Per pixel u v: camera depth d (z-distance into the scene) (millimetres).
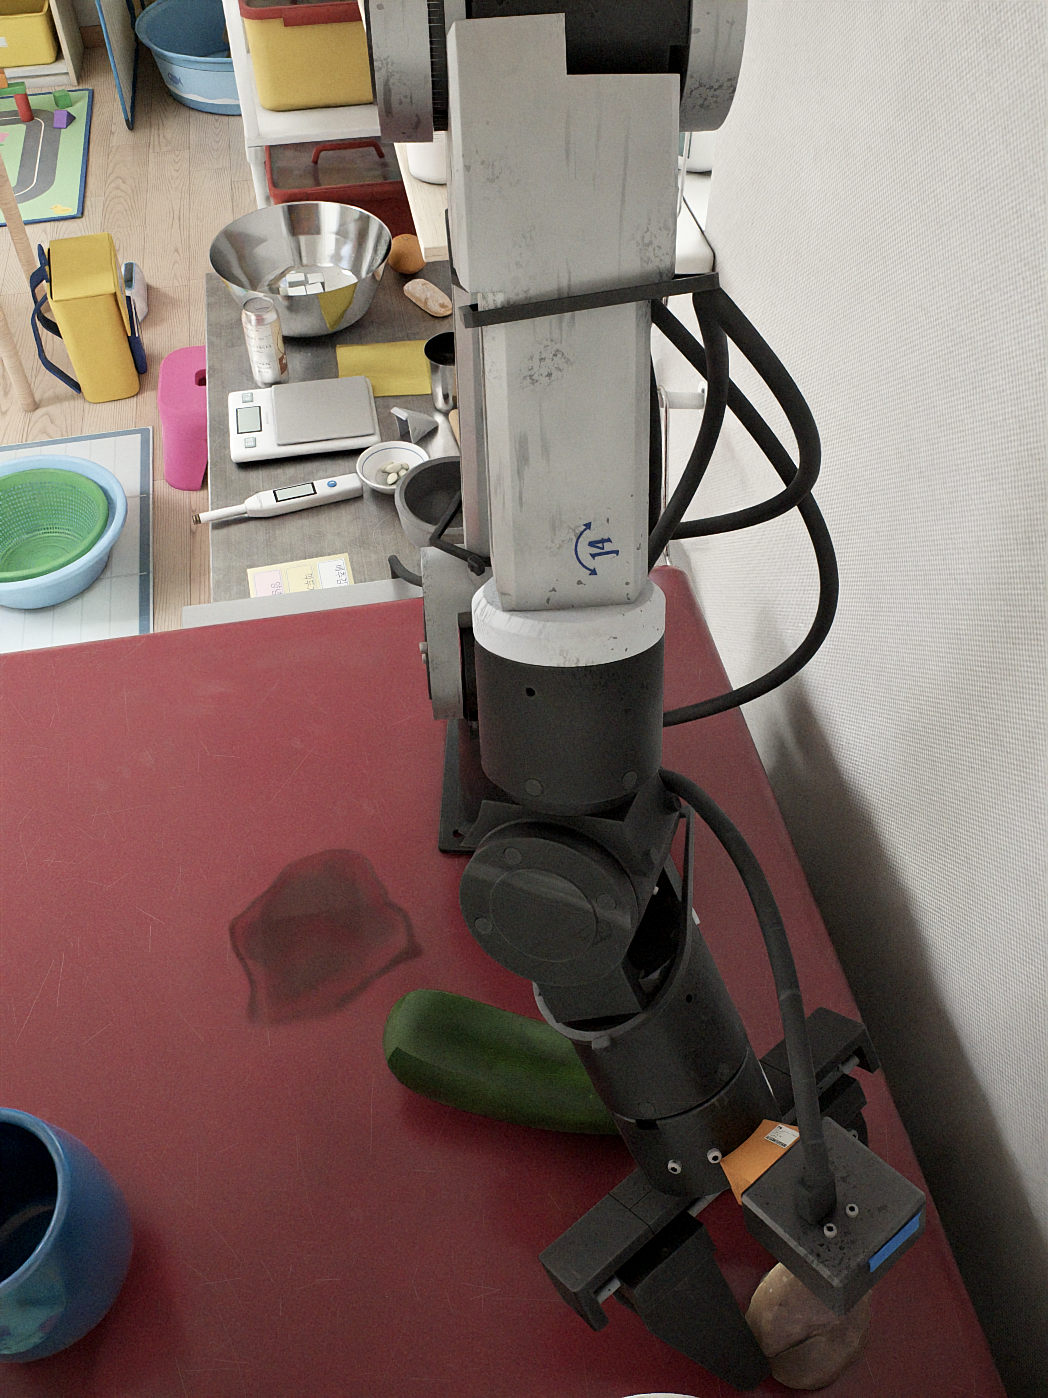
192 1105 521
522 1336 462
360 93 1848
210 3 3516
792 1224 356
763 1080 412
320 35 1767
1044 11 391
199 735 655
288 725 660
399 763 643
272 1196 496
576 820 355
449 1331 463
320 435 1606
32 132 3251
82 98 3393
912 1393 449
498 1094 485
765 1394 449
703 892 593
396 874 598
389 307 1862
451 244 384
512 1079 485
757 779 639
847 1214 354
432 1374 453
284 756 646
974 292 463
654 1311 405
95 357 2362
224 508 1529
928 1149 626
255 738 654
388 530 1526
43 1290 397
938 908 575
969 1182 581
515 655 328
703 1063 386
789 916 584
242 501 1561
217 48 3594
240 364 1761
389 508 1553
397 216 2019
